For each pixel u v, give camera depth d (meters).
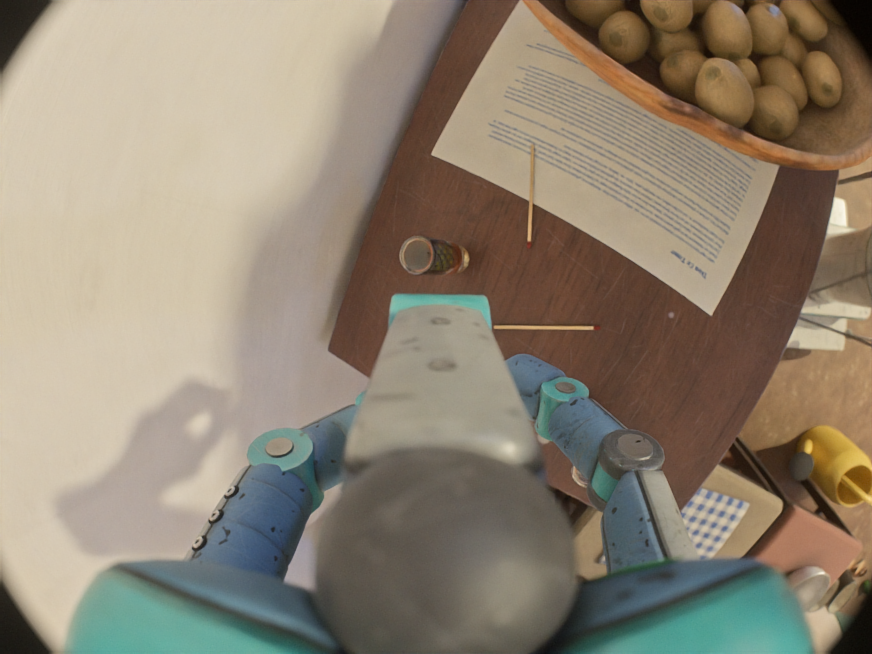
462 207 0.328
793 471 0.532
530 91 0.285
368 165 0.359
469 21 0.293
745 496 0.510
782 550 0.462
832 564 0.381
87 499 0.186
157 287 0.210
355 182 0.356
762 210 0.219
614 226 0.278
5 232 0.087
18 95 0.059
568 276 0.300
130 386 0.214
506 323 0.327
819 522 0.422
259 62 0.189
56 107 0.086
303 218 0.318
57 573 0.145
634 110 0.252
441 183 0.333
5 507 0.100
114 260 0.169
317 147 0.286
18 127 0.069
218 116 0.189
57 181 0.109
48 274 0.125
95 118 0.113
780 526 0.476
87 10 0.066
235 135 0.210
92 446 0.188
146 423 0.239
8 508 0.103
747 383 0.244
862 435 0.628
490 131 0.306
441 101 0.320
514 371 0.105
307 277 0.364
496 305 0.329
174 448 0.279
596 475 0.072
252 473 0.060
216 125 0.191
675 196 0.252
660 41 0.184
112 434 0.206
